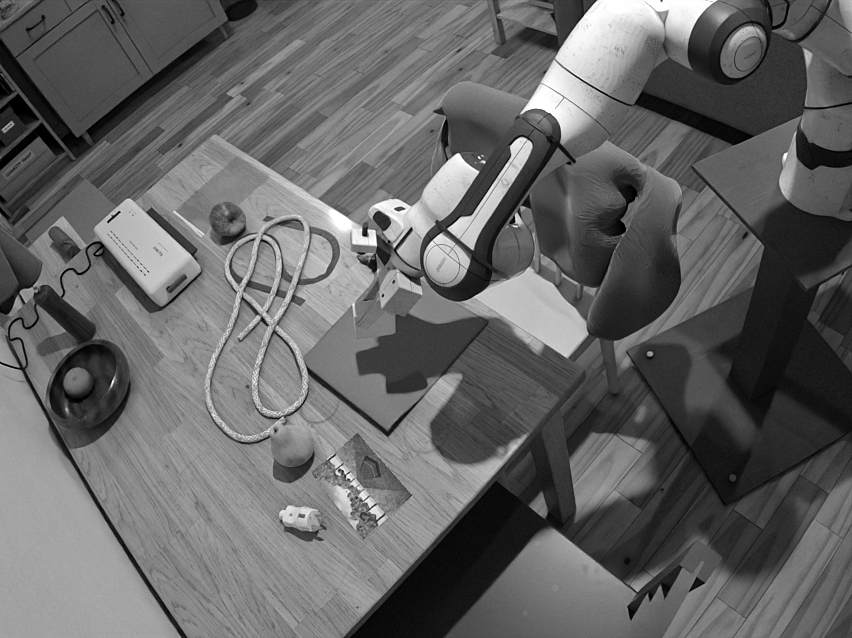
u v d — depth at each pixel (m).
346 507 1.003
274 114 2.941
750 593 1.414
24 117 3.072
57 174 3.221
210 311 1.308
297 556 0.978
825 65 0.864
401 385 1.094
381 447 1.047
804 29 0.722
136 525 1.076
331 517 1.001
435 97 2.706
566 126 0.714
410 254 0.918
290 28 3.385
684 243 2.000
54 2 2.677
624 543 1.563
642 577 1.506
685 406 1.702
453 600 1.158
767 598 1.396
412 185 2.438
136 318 1.356
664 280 1.205
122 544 1.110
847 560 1.384
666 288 1.214
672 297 1.228
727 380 1.709
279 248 1.356
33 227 2.999
